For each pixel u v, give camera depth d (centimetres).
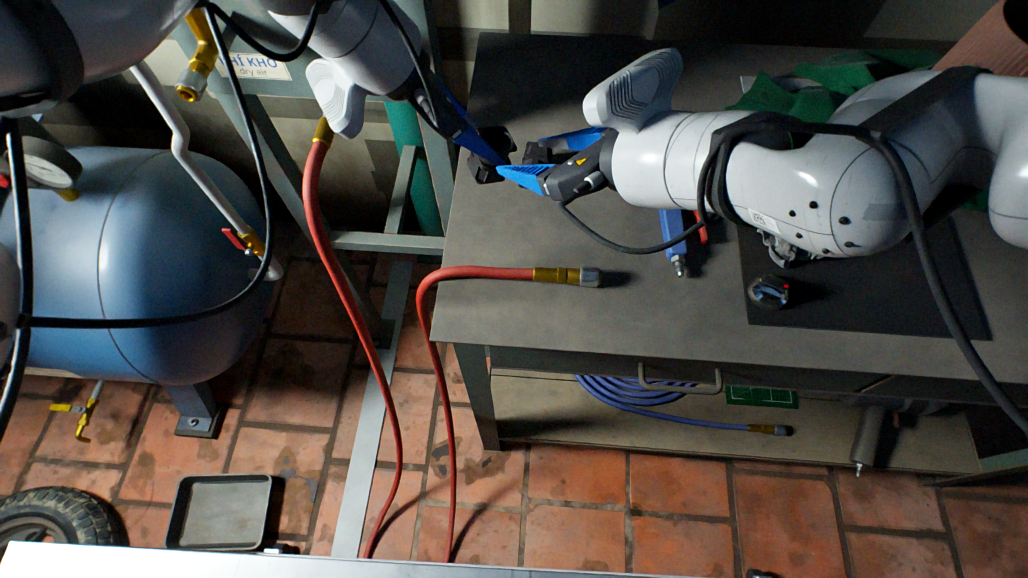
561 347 66.7
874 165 25.3
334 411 150.0
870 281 70.0
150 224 94.6
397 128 121.4
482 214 75.9
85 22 21.7
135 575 60.8
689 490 139.8
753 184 30.8
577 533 135.5
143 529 136.8
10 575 60.9
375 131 137.4
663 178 37.5
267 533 136.3
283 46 67.9
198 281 101.4
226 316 109.3
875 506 137.7
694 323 68.1
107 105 136.8
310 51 68.2
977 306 68.8
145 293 94.4
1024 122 21.9
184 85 58.1
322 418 149.1
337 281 63.5
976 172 27.1
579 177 44.2
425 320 78.5
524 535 135.6
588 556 133.1
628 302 69.5
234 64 71.0
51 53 20.5
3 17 19.5
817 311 68.2
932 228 73.6
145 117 139.7
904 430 130.4
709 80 87.4
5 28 19.6
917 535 134.8
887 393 78.5
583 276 68.4
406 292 166.1
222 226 106.4
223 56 32.9
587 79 87.8
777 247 71.0
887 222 25.7
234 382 154.1
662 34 106.3
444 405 103.0
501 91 86.7
